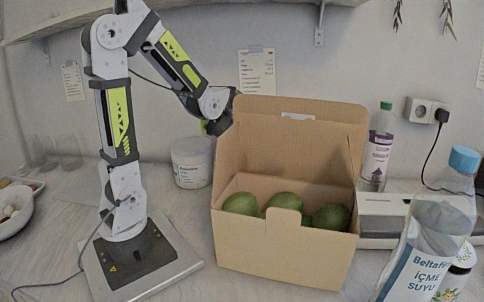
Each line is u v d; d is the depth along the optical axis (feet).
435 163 2.345
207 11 2.031
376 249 1.574
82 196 2.119
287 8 1.937
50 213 1.848
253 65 2.205
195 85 1.427
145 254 1.387
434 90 2.024
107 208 1.363
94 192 2.192
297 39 2.049
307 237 1.171
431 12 1.711
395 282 0.903
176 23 2.108
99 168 1.246
